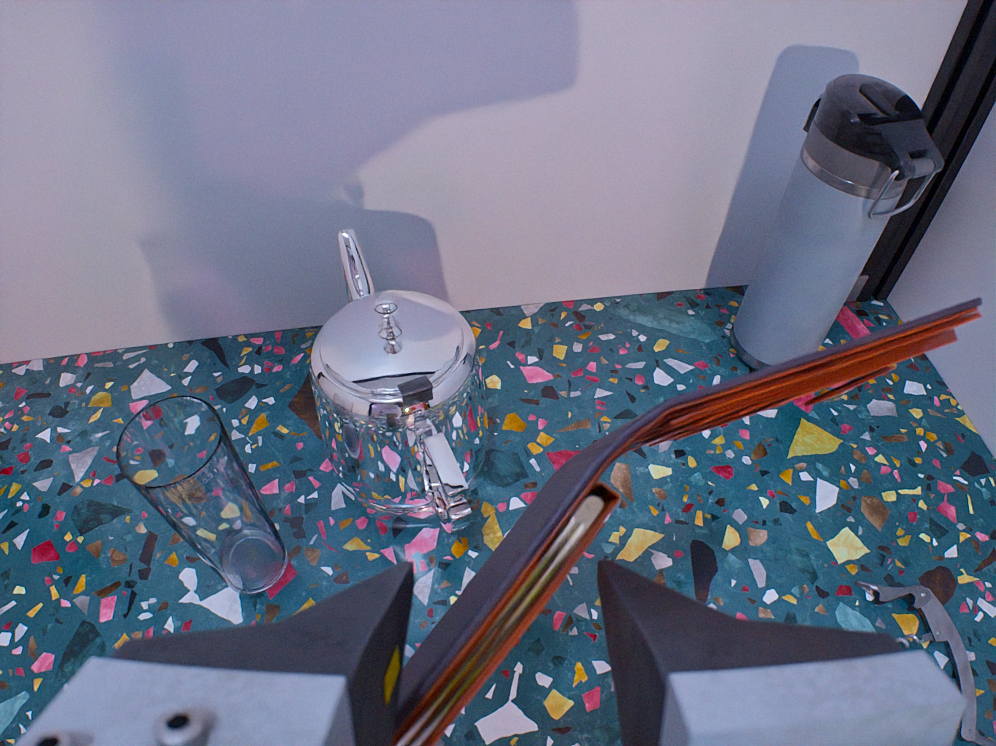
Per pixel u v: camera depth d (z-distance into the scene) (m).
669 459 0.502
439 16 0.393
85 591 0.420
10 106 0.378
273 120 0.430
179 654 0.085
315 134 0.444
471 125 0.459
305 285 0.551
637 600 0.110
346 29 0.390
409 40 0.402
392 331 0.385
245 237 0.502
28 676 0.377
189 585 0.427
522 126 0.465
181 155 0.436
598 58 0.431
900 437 0.516
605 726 0.374
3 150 0.401
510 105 0.451
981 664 0.387
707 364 0.567
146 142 0.423
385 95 0.430
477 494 0.481
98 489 0.474
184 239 0.492
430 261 0.553
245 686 0.076
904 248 0.573
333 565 0.441
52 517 0.456
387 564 0.443
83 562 0.434
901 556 0.445
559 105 0.456
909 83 0.472
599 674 0.395
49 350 0.556
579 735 0.371
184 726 0.065
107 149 0.420
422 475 0.416
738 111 0.479
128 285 0.517
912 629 0.408
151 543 0.447
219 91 0.406
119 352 0.568
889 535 0.457
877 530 0.460
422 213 0.513
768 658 0.083
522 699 0.385
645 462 0.500
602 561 0.139
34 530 0.448
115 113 0.401
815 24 0.426
